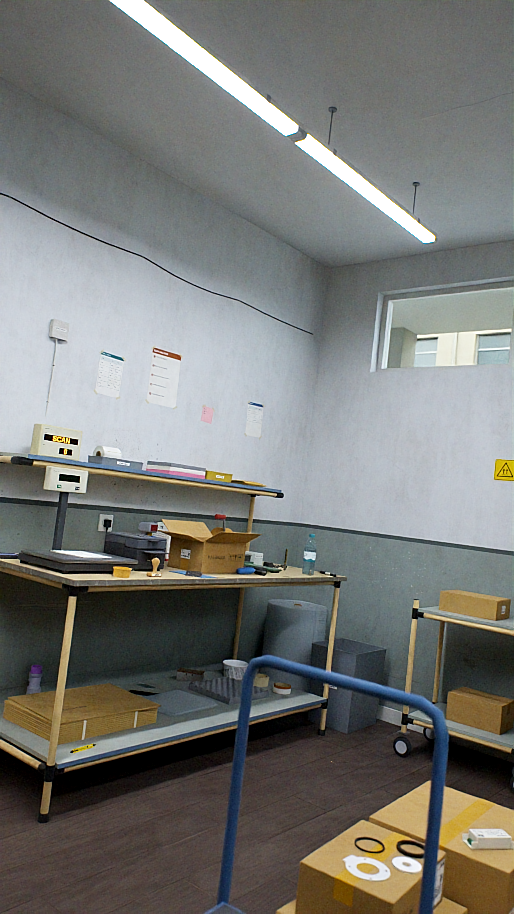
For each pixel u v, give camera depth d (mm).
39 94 3149
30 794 2711
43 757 2589
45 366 3270
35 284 3214
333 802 2962
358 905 1441
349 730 3916
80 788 2816
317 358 4908
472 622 3499
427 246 4373
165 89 2996
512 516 3918
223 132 3293
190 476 3679
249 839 2552
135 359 3675
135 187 3630
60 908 2011
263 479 4511
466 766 3597
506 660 3837
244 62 2750
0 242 3076
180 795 2858
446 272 4374
